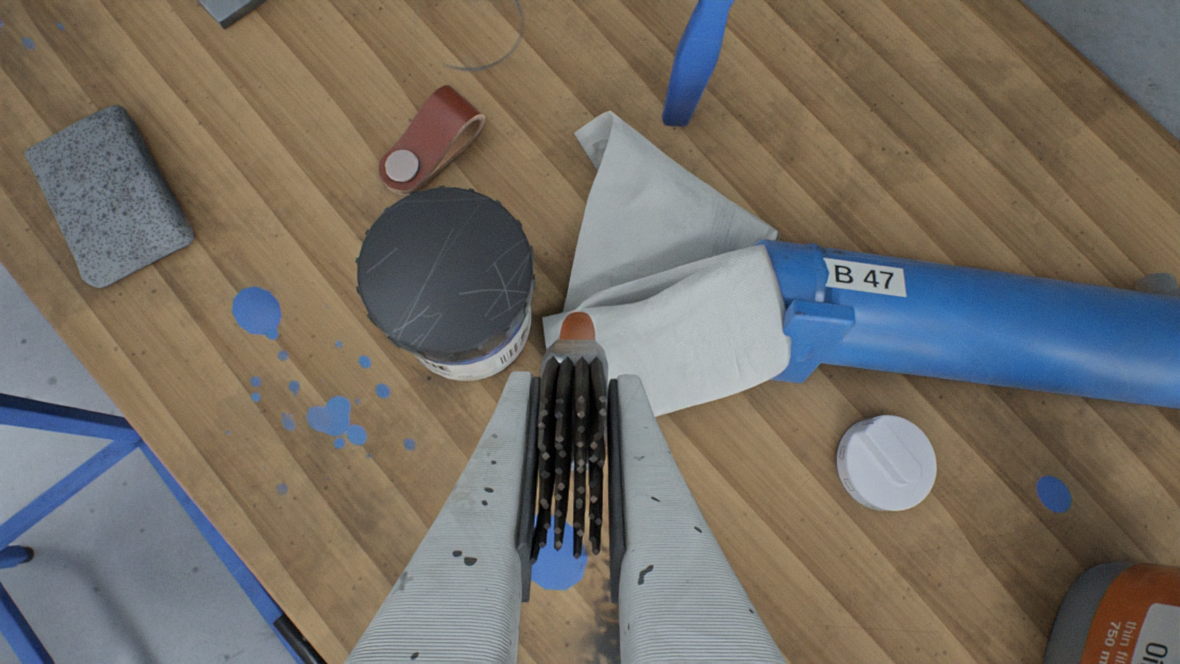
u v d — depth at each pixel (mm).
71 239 364
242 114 406
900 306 343
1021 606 374
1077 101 448
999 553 380
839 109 434
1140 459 397
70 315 374
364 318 385
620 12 439
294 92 412
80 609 1150
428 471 369
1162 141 446
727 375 349
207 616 1162
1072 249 424
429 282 298
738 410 387
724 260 338
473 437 374
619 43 434
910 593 372
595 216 376
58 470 1197
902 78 443
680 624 76
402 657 71
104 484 1197
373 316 293
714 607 77
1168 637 302
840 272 345
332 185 400
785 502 378
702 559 82
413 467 369
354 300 386
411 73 420
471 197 307
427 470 369
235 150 401
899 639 366
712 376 348
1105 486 392
